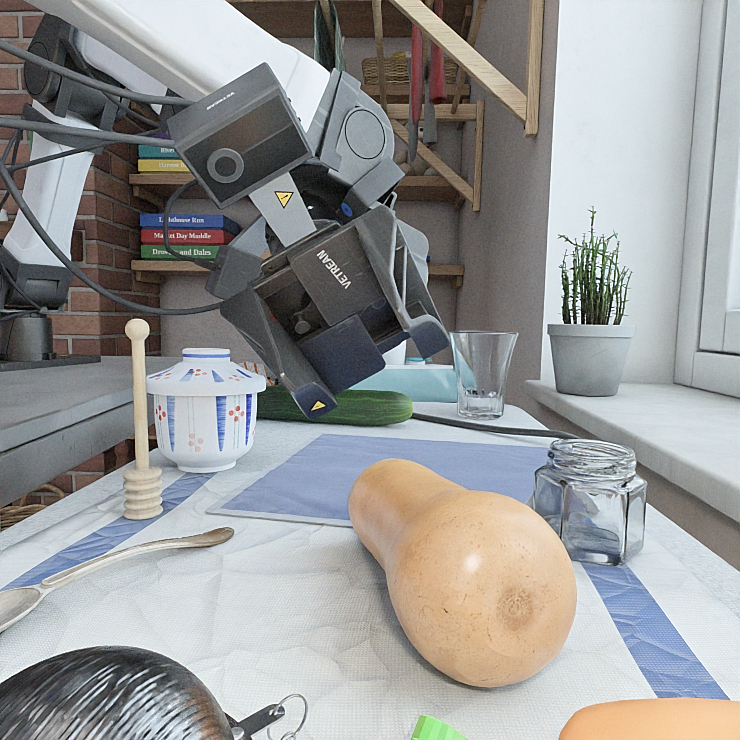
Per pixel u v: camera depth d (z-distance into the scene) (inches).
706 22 29.83
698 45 30.62
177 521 11.61
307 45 80.50
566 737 4.25
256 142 11.56
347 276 11.73
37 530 11.08
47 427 15.93
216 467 15.21
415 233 16.54
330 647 7.31
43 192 25.35
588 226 31.88
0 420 14.84
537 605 6.04
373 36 79.50
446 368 31.13
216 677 6.67
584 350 25.56
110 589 8.73
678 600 8.70
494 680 6.06
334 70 13.92
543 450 18.41
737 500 12.21
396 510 7.79
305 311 12.66
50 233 26.51
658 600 8.69
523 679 6.20
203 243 75.29
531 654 6.00
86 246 67.25
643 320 32.26
